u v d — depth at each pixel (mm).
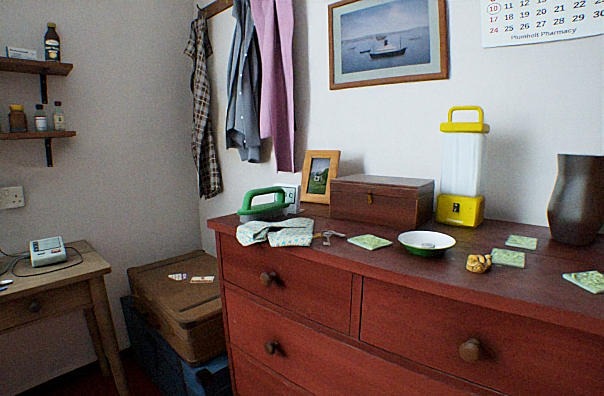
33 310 814
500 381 398
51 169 1188
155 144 1565
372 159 1030
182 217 1738
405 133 939
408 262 515
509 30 681
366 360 565
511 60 701
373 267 510
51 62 1015
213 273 1336
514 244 559
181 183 1712
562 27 605
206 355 1006
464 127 675
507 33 686
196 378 945
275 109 1204
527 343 370
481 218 716
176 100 1623
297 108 1211
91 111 1292
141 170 1523
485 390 414
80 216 1306
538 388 363
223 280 855
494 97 748
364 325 558
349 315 579
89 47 1235
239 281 804
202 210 1793
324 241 641
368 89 998
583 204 513
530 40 654
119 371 1071
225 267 839
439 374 465
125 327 1511
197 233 1826
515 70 699
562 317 325
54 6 1098
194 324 960
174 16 1529
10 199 1048
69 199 1261
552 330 347
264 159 1377
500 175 770
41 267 958
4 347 1083
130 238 1510
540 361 359
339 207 817
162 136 1590
